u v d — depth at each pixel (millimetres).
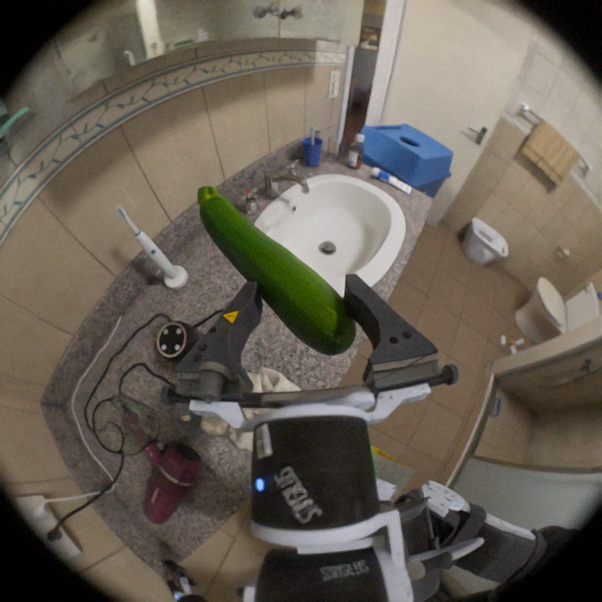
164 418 338
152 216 409
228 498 274
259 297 167
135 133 250
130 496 229
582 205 595
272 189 606
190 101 296
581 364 441
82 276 300
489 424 959
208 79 282
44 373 235
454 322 1347
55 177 154
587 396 430
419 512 76
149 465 282
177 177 407
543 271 1249
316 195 689
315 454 62
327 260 683
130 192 322
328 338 155
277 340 430
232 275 496
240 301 146
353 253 696
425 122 1065
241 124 453
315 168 715
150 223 414
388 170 1001
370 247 695
